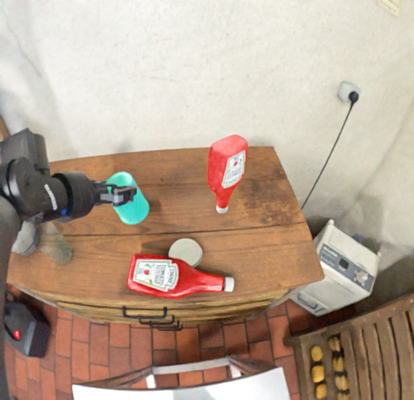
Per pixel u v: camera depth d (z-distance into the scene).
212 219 0.531
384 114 0.647
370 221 0.983
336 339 0.742
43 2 0.264
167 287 0.370
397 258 0.749
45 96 0.494
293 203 0.569
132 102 0.581
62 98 0.517
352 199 1.114
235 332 0.998
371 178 0.967
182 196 0.575
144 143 0.706
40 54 0.385
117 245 0.472
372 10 0.331
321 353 0.734
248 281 0.428
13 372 0.575
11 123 0.521
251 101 0.619
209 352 0.922
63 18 0.329
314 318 1.024
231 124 0.682
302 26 0.425
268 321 1.034
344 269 0.710
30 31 0.316
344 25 0.400
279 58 0.508
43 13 0.291
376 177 0.924
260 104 0.629
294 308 1.077
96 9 0.341
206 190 0.591
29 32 0.316
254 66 0.529
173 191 0.586
